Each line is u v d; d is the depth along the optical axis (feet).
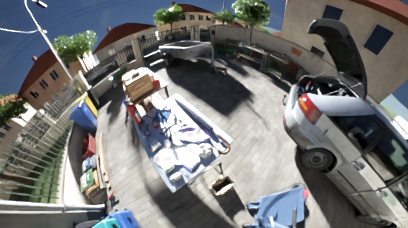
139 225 2.055
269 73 10.361
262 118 5.763
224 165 4.203
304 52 6.679
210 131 2.691
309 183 2.530
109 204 2.315
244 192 3.282
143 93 3.448
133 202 2.802
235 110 6.239
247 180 3.625
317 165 2.495
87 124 4.565
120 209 2.347
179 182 1.877
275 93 7.519
